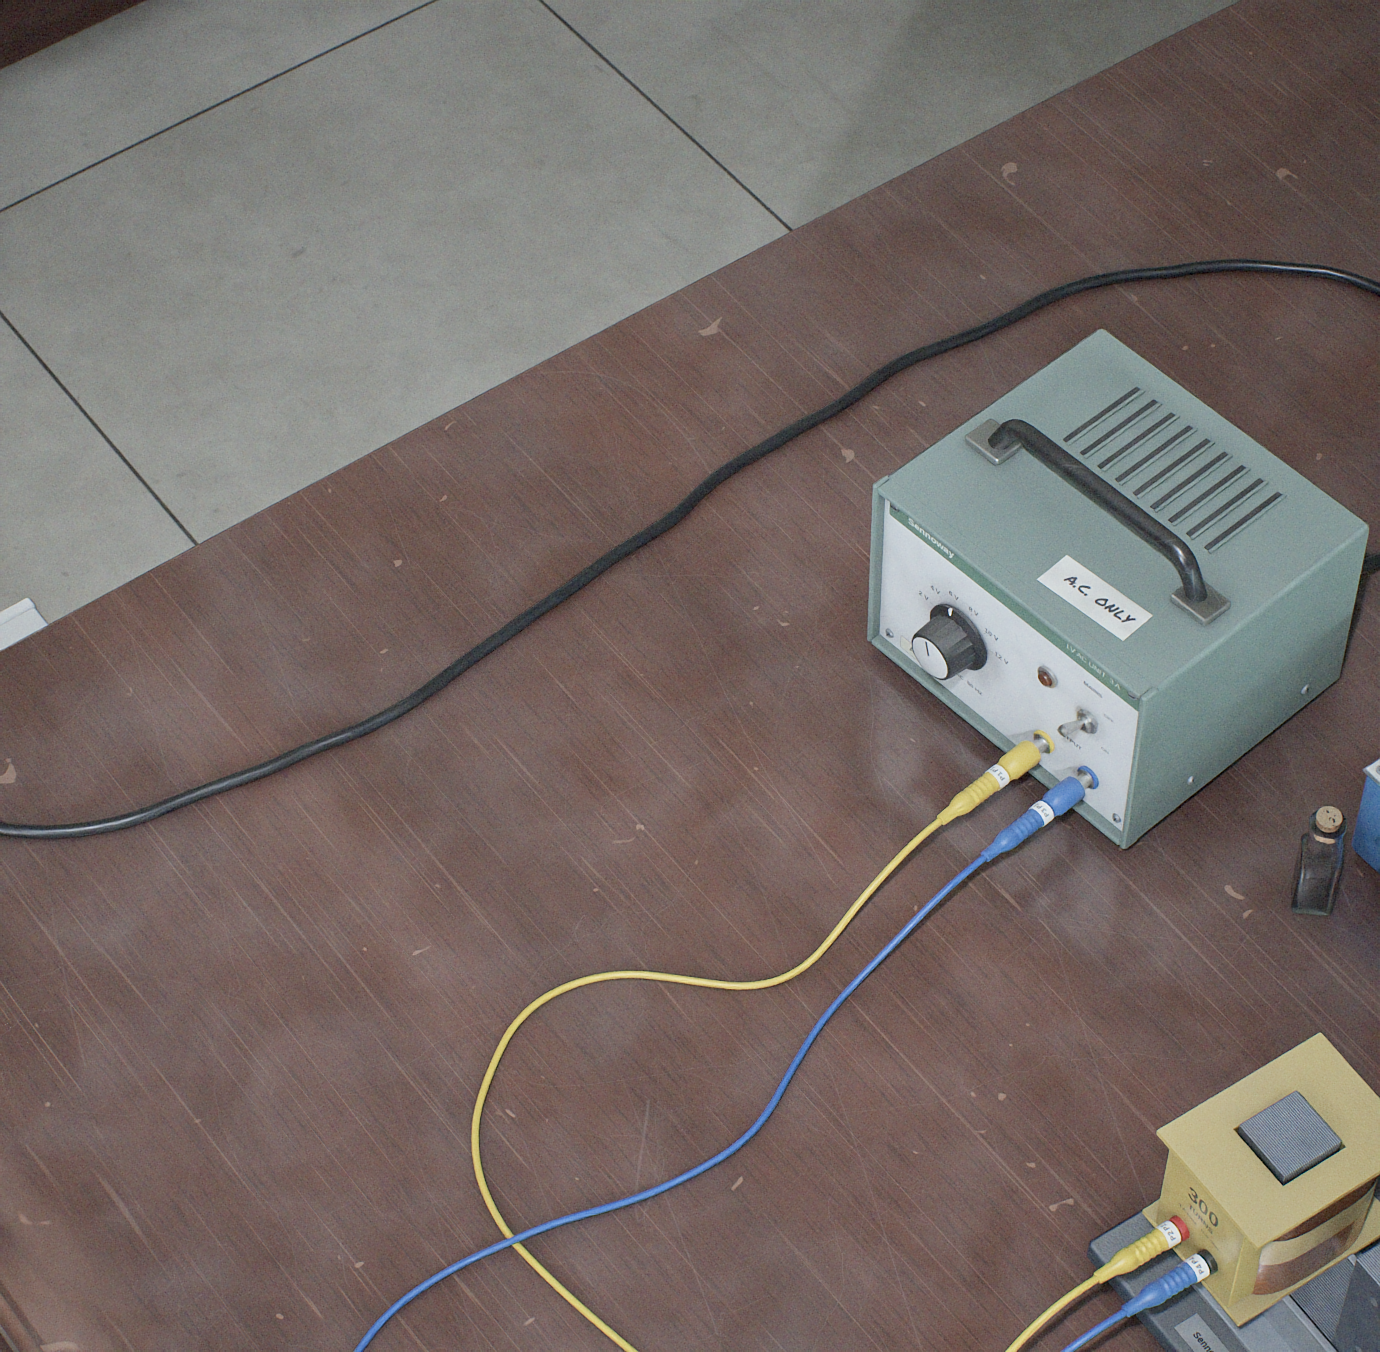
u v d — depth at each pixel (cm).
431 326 310.6
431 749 171.6
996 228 192.5
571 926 165.3
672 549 179.0
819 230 192.5
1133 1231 153.3
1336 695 172.9
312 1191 156.8
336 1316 153.0
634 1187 156.8
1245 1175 143.7
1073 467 162.0
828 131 324.9
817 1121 158.8
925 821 168.7
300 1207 156.4
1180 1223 147.0
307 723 172.7
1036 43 332.0
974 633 166.2
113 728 172.6
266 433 303.3
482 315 311.4
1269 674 165.6
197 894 166.6
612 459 182.7
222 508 298.3
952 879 166.6
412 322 311.0
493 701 173.3
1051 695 164.6
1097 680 160.7
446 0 336.7
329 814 169.3
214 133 326.0
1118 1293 152.3
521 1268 154.4
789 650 175.0
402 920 165.6
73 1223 155.9
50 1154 158.1
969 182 194.7
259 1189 156.9
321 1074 160.5
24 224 319.3
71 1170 157.6
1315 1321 147.1
